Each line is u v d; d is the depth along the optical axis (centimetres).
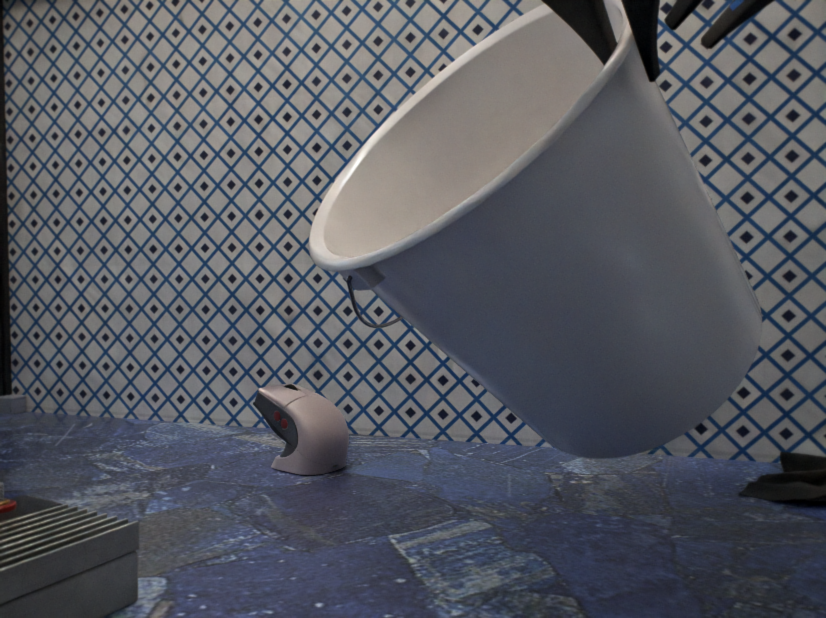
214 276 99.9
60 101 106.9
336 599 44.3
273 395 76.5
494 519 59.5
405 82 90.1
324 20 93.2
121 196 104.2
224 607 43.2
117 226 104.6
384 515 60.6
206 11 98.6
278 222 96.4
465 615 42.1
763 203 78.0
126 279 104.5
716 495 66.4
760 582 46.8
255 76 96.7
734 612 42.5
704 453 80.9
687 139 80.2
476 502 64.2
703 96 79.5
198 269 100.6
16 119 109.6
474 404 89.0
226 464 78.0
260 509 62.2
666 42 80.5
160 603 43.8
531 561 50.4
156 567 49.4
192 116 100.0
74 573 39.9
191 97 99.9
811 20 75.9
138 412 104.7
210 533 56.2
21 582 37.1
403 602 43.9
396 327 91.8
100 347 106.4
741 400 79.5
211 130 99.1
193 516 60.4
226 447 86.3
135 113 102.9
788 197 77.3
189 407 102.0
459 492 67.4
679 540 54.6
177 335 102.1
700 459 80.2
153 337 103.4
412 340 91.2
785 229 77.5
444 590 45.6
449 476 73.1
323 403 76.4
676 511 61.6
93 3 104.4
